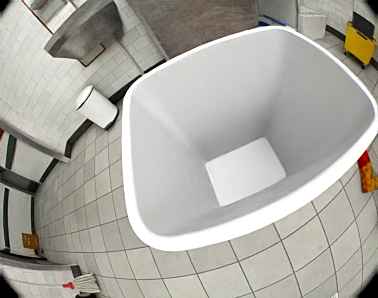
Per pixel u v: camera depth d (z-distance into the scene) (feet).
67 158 4.009
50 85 2.423
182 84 0.922
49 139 3.374
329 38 2.074
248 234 1.479
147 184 0.578
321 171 0.291
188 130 1.376
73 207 2.982
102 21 1.474
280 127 1.390
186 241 0.335
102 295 1.476
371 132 0.185
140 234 0.389
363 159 0.936
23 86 1.757
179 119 1.213
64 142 4.088
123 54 2.971
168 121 1.169
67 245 2.495
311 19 1.594
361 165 0.972
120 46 2.642
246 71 0.933
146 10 1.285
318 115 0.703
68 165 4.015
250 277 1.153
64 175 3.911
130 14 2.143
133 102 0.788
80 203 2.909
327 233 0.953
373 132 0.178
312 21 1.647
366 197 0.730
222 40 0.700
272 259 1.174
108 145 3.311
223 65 0.858
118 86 3.690
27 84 1.833
